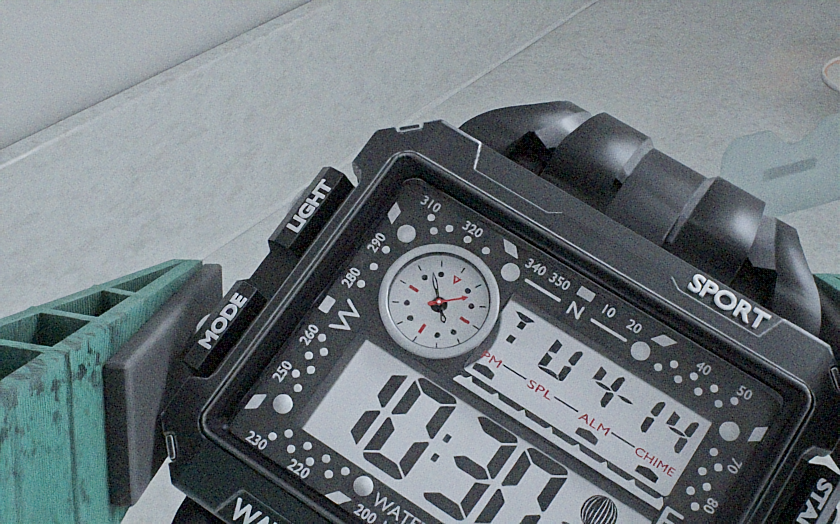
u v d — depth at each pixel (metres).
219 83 0.526
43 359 0.081
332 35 0.585
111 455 0.092
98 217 0.487
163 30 0.506
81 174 0.473
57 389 0.081
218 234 0.554
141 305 0.100
